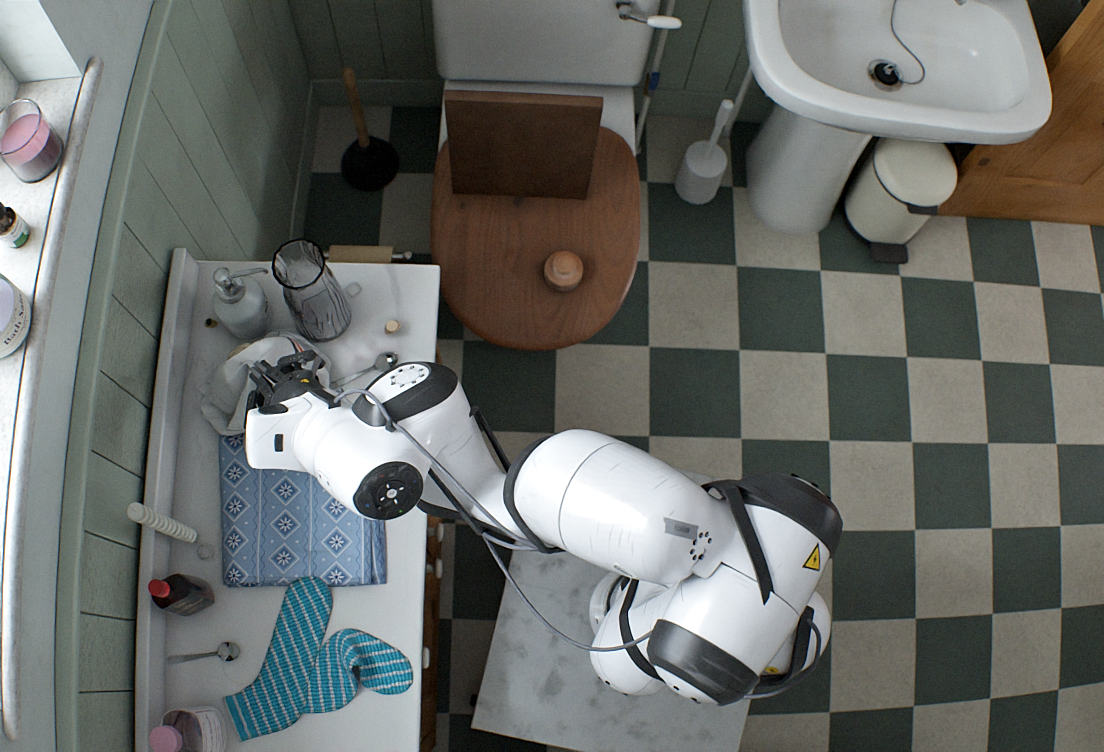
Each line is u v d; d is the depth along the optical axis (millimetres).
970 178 2184
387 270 1465
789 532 867
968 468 2239
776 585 853
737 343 2297
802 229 2360
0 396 946
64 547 1051
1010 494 2226
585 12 1734
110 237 1148
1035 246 2395
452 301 1826
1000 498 2223
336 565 1344
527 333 1812
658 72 2033
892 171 2110
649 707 1505
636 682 1153
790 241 2366
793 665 919
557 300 1828
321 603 1336
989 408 2278
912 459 2240
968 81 1724
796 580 860
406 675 1317
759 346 2297
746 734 2074
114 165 1173
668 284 2327
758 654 849
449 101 1550
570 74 1940
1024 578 2174
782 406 2263
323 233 2333
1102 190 2200
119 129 1188
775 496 879
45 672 991
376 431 1042
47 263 985
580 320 1821
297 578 1337
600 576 1555
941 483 2228
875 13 1714
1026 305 2351
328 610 1335
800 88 1546
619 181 1893
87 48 1046
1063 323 2343
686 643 846
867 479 2225
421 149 2396
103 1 1068
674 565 848
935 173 2103
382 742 1296
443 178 1884
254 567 1330
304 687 1303
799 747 2068
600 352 2281
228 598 1337
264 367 1256
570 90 1994
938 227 2394
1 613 892
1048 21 1873
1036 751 2064
